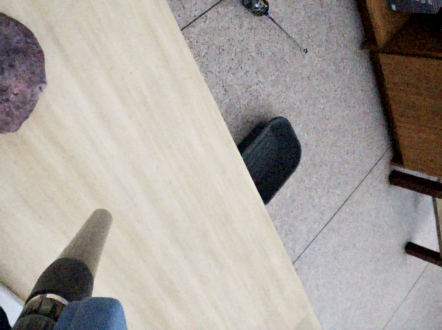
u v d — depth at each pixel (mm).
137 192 299
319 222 1918
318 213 1900
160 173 307
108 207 289
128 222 300
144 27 277
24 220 257
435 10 1605
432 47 1637
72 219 275
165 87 295
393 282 2483
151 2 276
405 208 2372
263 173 1647
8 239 253
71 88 258
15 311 250
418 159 1994
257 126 1566
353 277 2194
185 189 323
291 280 419
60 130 259
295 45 1613
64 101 257
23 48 224
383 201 2209
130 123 286
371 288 2337
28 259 263
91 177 277
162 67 291
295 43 1611
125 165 290
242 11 1439
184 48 298
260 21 1493
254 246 378
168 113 301
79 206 276
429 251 2383
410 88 1774
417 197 2433
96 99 269
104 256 294
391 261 2407
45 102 250
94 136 273
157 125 298
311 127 1757
